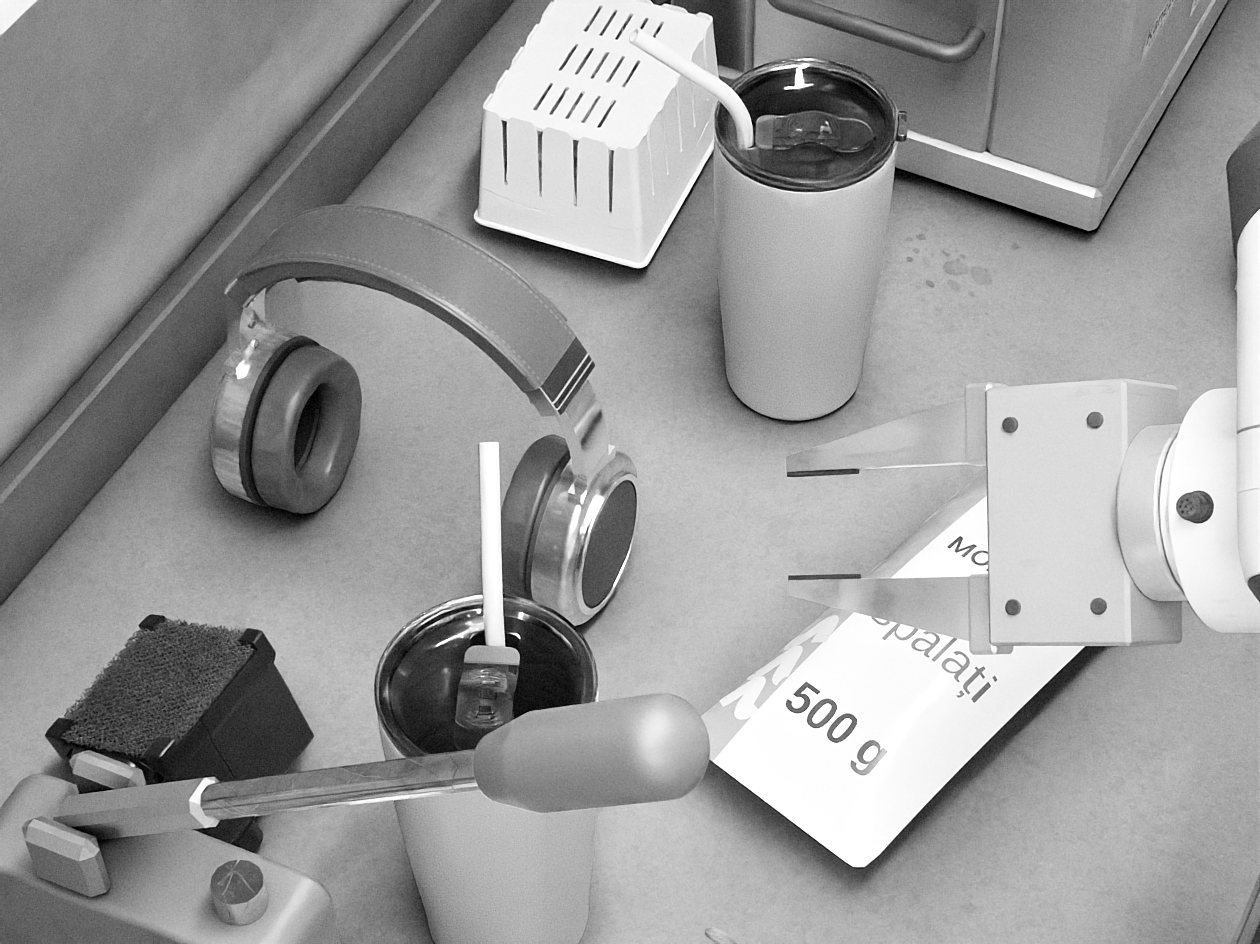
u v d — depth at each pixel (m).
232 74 1.302
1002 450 0.955
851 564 1.270
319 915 0.932
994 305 1.384
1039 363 1.357
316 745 1.199
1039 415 0.946
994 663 1.170
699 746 0.722
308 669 1.227
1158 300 1.387
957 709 1.157
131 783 0.921
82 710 1.139
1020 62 1.341
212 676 1.125
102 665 1.228
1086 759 1.197
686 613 1.250
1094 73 1.324
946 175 1.422
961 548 1.208
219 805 0.863
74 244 1.224
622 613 1.249
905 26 1.359
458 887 1.047
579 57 1.371
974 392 0.979
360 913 1.142
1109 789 1.186
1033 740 1.203
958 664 1.164
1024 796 1.183
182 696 1.123
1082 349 1.363
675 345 1.364
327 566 1.267
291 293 1.386
